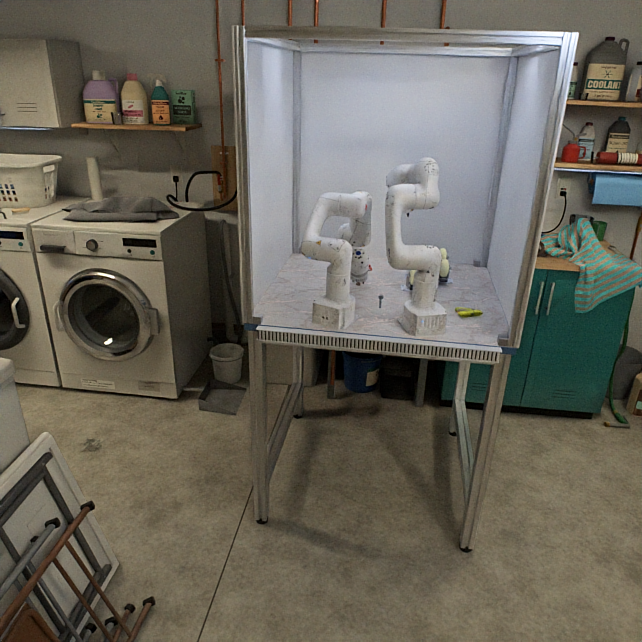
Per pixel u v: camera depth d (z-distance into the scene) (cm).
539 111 167.2
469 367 261.8
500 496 239.0
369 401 306.9
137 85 289.5
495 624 181.9
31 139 327.6
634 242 303.7
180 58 297.8
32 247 274.5
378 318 189.2
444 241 244.8
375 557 206.9
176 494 235.1
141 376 296.9
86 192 337.0
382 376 331.3
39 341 296.4
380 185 239.2
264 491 213.2
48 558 149.4
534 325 271.1
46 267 276.9
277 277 224.5
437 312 176.4
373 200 242.3
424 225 243.3
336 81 224.6
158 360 291.2
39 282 282.5
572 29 267.9
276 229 218.7
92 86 292.2
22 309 284.8
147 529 216.5
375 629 179.4
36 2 295.1
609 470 256.5
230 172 318.3
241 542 211.9
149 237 262.1
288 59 213.1
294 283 218.6
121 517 221.9
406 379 329.7
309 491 239.2
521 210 181.7
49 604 160.5
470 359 172.3
